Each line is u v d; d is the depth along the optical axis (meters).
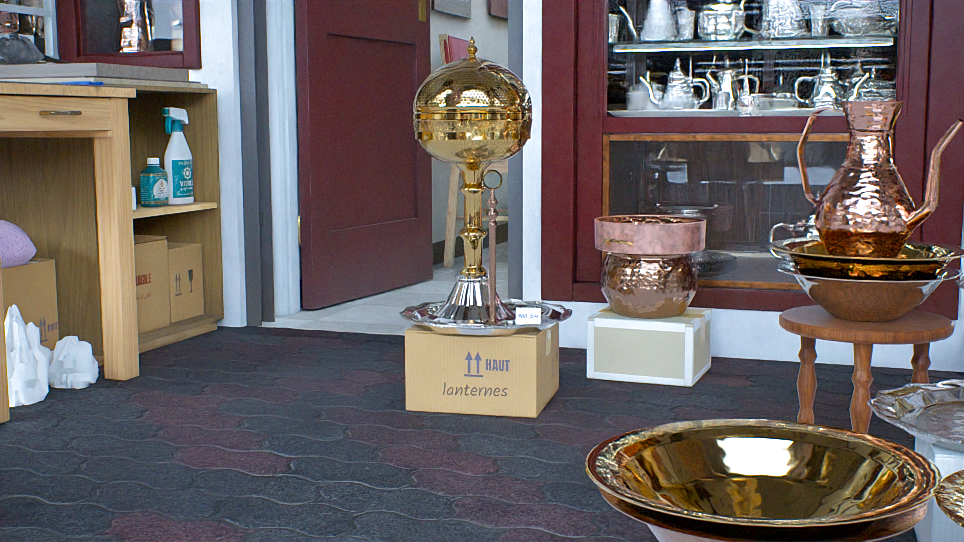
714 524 1.129
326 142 3.553
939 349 2.677
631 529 1.648
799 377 2.167
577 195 2.926
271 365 2.769
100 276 2.592
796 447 1.371
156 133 3.229
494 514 1.713
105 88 2.481
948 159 2.610
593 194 2.912
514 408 2.271
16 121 2.252
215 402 2.408
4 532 1.652
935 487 1.155
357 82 3.720
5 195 2.768
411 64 4.029
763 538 1.126
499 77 2.259
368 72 3.777
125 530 1.652
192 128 3.189
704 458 1.379
